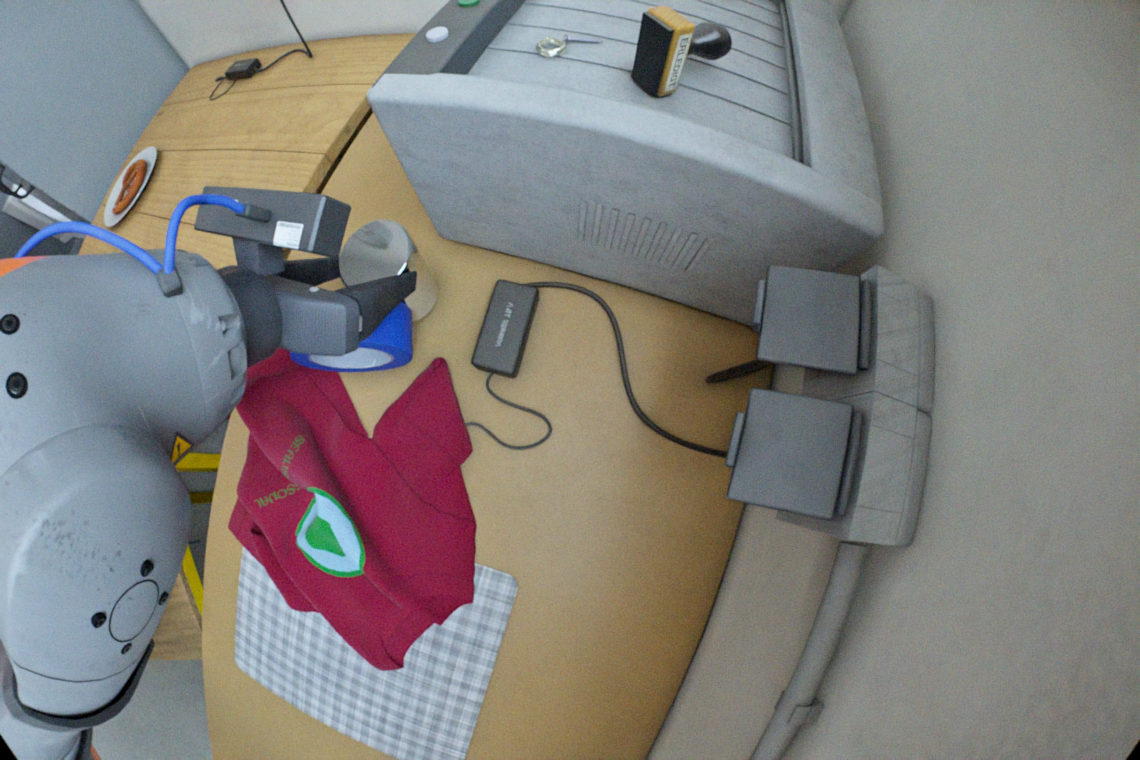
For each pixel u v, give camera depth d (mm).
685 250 296
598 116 199
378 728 291
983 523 105
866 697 121
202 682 442
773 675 206
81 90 268
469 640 326
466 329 397
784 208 211
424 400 358
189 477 1021
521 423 378
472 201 316
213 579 318
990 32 97
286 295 186
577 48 252
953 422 145
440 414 356
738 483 183
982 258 137
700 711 264
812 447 172
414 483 350
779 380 379
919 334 171
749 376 394
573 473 369
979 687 64
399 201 429
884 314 172
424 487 348
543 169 251
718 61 256
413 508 345
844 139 208
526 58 248
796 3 256
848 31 293
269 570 303
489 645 326
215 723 256
